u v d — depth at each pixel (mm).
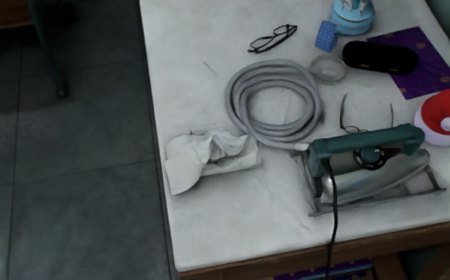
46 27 2421
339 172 892
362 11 1162
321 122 1048
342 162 903
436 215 924
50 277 1721
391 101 1075
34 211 1864
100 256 1759
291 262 1007
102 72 2247
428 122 988
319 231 911
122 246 1778
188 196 958
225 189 965
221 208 942
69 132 2065
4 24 1928
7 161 1992
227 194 958
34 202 1886
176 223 927
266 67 1122
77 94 2179
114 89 2189
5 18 1947
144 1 1276
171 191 937
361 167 896
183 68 1144
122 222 1830
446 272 1248
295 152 1008
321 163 859
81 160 1986
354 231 910
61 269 1736
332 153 848
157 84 1119
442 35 1182
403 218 921
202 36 1200
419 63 1134
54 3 2514
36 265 1746
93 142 2033
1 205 1882
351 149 850
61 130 2071
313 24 1214
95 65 2272
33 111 2132
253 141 1022
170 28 1218
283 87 1104
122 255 1759
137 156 1990
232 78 1106
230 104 1067
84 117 2107
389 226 915
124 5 2496
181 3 1268
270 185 967
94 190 1908
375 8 1240
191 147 897
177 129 1048
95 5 2501
